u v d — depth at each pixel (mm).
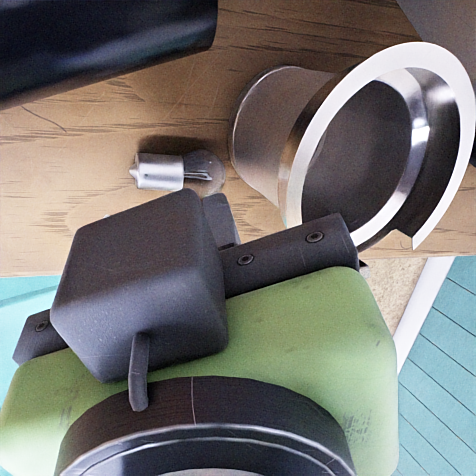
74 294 85
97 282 84
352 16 208
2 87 148
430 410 1657
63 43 143
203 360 93
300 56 211
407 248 314
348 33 212
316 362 84
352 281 94
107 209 225
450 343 1527
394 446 106
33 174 203
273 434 77
